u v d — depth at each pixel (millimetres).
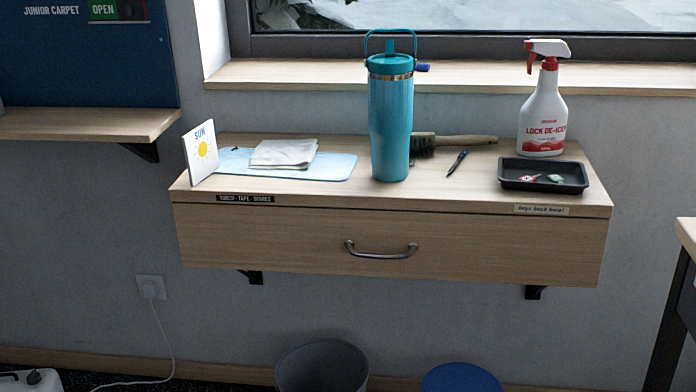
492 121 1382
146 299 1767
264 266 1248
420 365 1746
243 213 1195
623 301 1558
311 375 1716
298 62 1542
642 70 1402
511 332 1650
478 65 1472
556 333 1632
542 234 1130
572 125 1362
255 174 1237
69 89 1471
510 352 1682
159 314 1787
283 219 1189
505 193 1138
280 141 1381
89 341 1879
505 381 1733
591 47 1469
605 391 1694
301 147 1339
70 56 1430
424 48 1524
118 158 1557
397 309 1664
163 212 1617
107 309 1806
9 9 1395
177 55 1407
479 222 1136
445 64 1487
